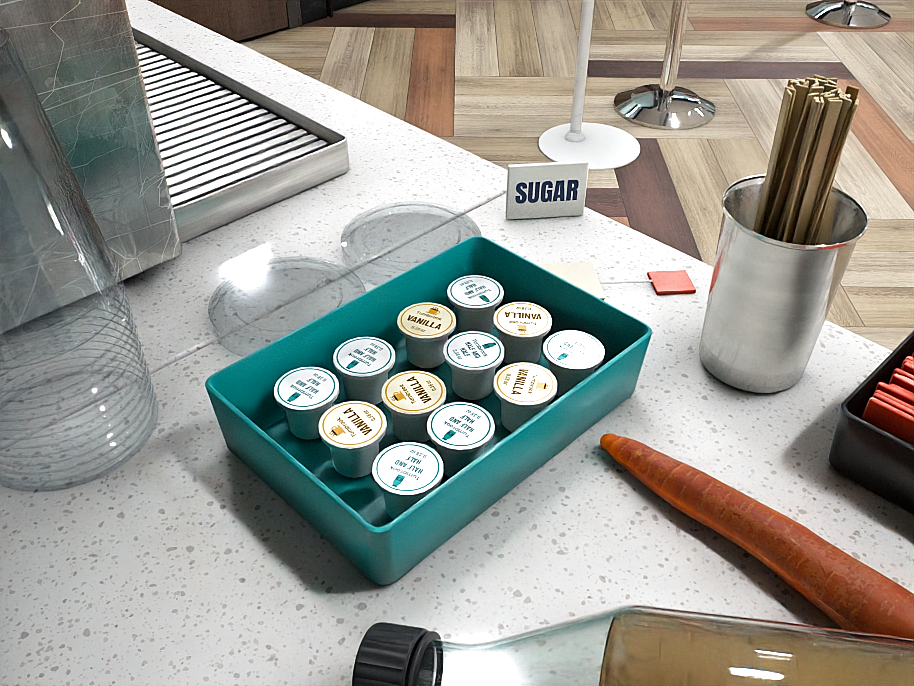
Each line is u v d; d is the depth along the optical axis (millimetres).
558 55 3144
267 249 585
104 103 473
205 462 436
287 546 397
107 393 477
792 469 436
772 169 412
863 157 2556
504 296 521
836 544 401
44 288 497
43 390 476
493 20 3416
